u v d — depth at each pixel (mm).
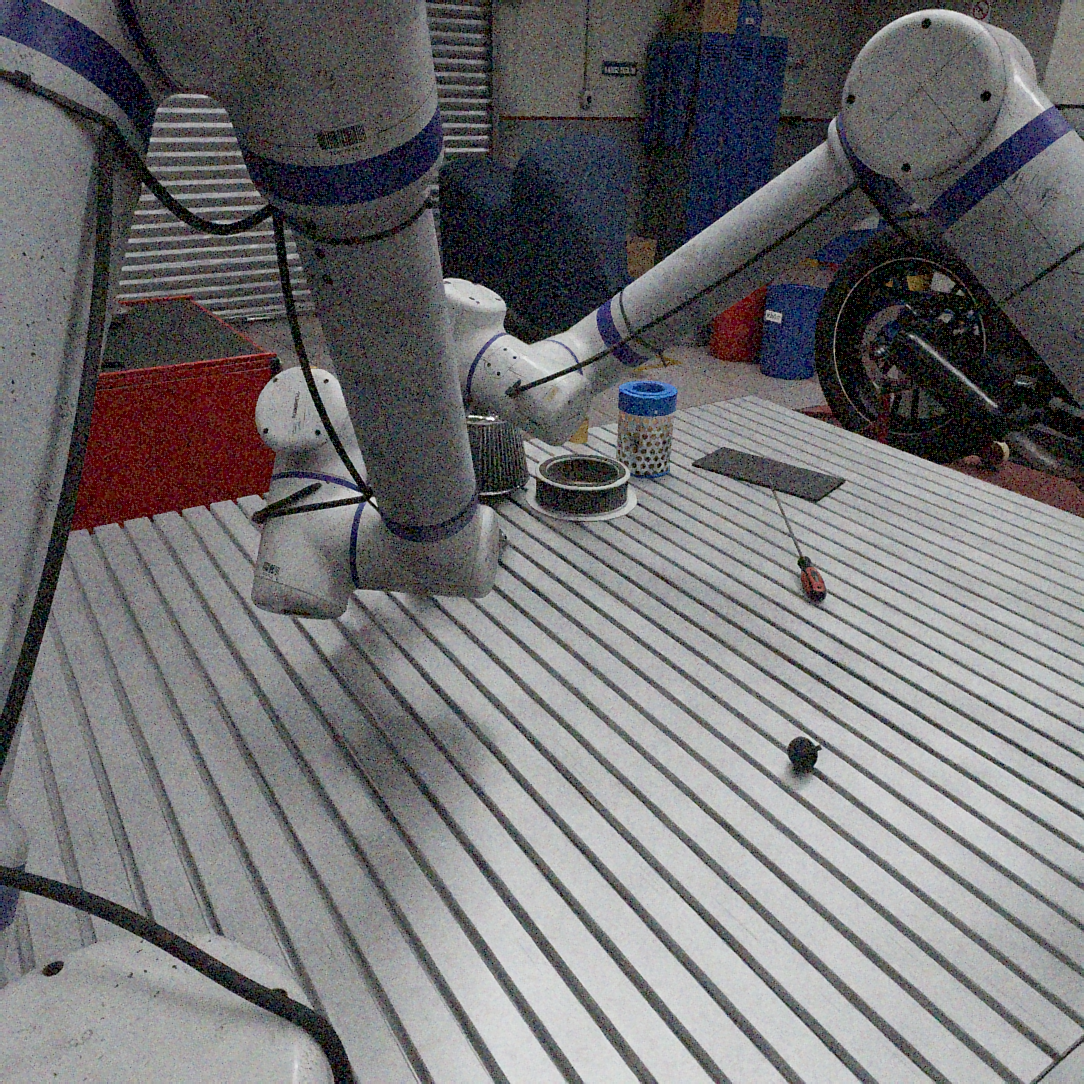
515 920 767
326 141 522
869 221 2454
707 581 1306
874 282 2398
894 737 998
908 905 791
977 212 806
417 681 1070
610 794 906
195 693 1038
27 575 432
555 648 1139
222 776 916
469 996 702
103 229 443
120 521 1916
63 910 765
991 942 758
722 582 1303
